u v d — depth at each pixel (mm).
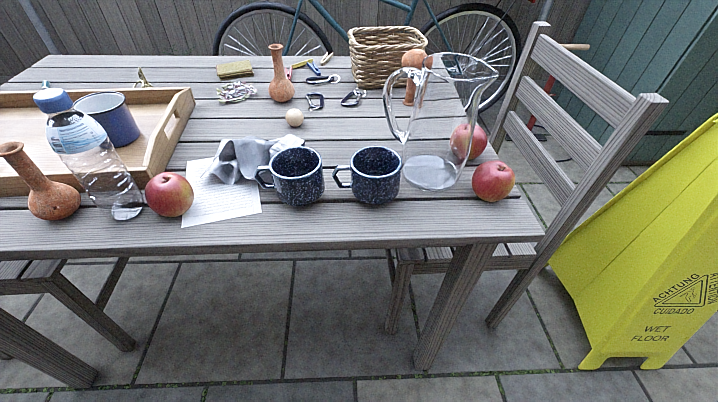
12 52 2038
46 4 1864
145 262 1330
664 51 1506
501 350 1115
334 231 524
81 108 628
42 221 523
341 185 566
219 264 1329
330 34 2041
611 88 636
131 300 1209
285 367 1060
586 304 1083
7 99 733
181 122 706
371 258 1373
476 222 546
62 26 1947
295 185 505
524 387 1035
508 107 994
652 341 978
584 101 704
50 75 888
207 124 736
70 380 946
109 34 1989
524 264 892
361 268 1335
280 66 756
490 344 1129
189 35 2011
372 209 561
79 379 957
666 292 852
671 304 880
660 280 832
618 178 1792
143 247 495
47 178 496
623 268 942
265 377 1035
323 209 558
